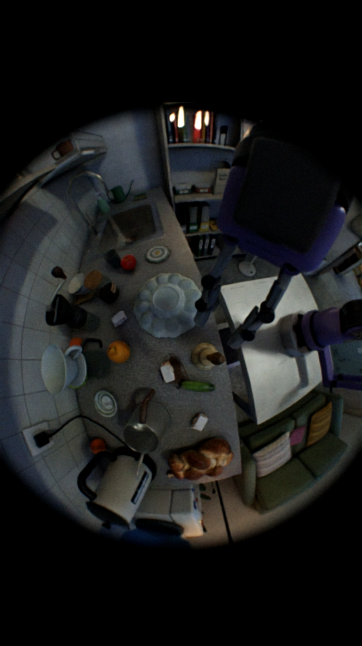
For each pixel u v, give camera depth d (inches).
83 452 8.86
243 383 43.10
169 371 12.05
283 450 17.65
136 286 15.69
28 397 5.79
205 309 4.21
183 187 22.91
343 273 46.26
